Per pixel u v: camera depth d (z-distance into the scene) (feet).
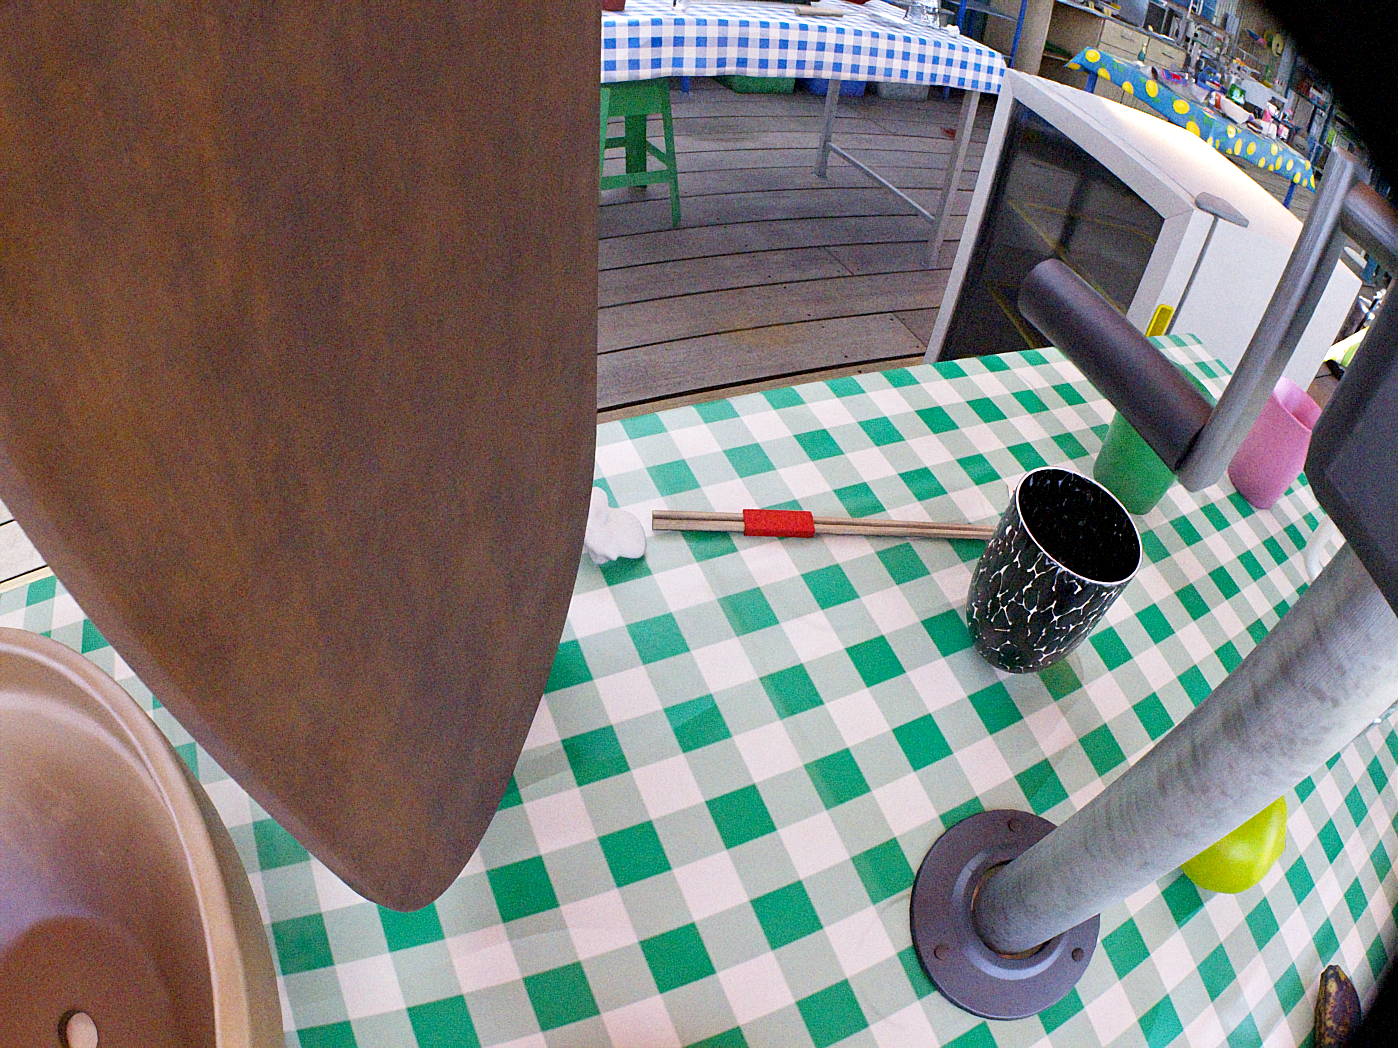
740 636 1.300
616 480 1.507
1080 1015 0.884
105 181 0.210
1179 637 1.313
